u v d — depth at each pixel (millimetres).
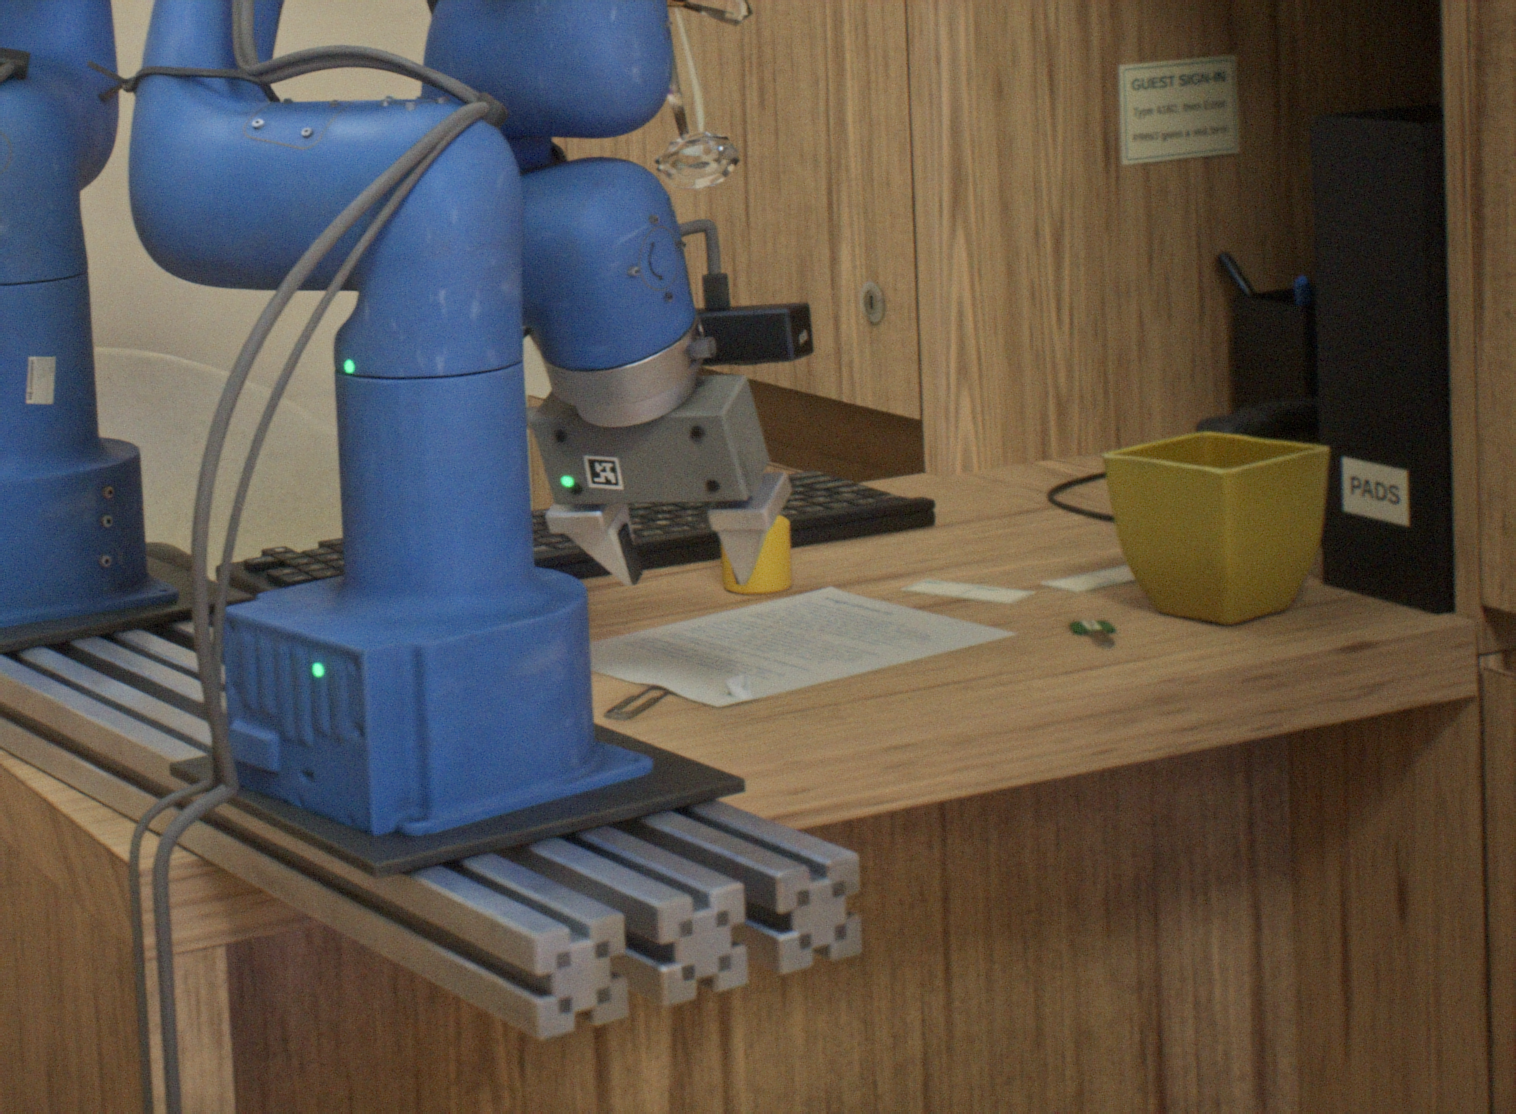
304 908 1290
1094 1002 1759
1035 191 2125
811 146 2219
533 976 1150
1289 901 1810
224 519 2443
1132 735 1571
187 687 1508
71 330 1662
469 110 1276
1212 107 2178
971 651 1650
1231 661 1602
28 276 1646
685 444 1496
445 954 1192
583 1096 1632
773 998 1674
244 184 1295
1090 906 1754
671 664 1656
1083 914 1752
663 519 1944
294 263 1297
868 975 1697
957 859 1716
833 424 2290
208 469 1208
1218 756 1783
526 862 1239
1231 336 2197
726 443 1486
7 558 1627
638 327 1464
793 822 1495
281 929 1392
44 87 1667
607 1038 1635
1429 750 1697
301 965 1563
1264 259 2205
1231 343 2198
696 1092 1659
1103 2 2138
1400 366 1680
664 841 1250
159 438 2446
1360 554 1721
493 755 1259
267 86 1322
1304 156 2214
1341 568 1736
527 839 1239
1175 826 1774
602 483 1528
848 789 1506
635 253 1454
